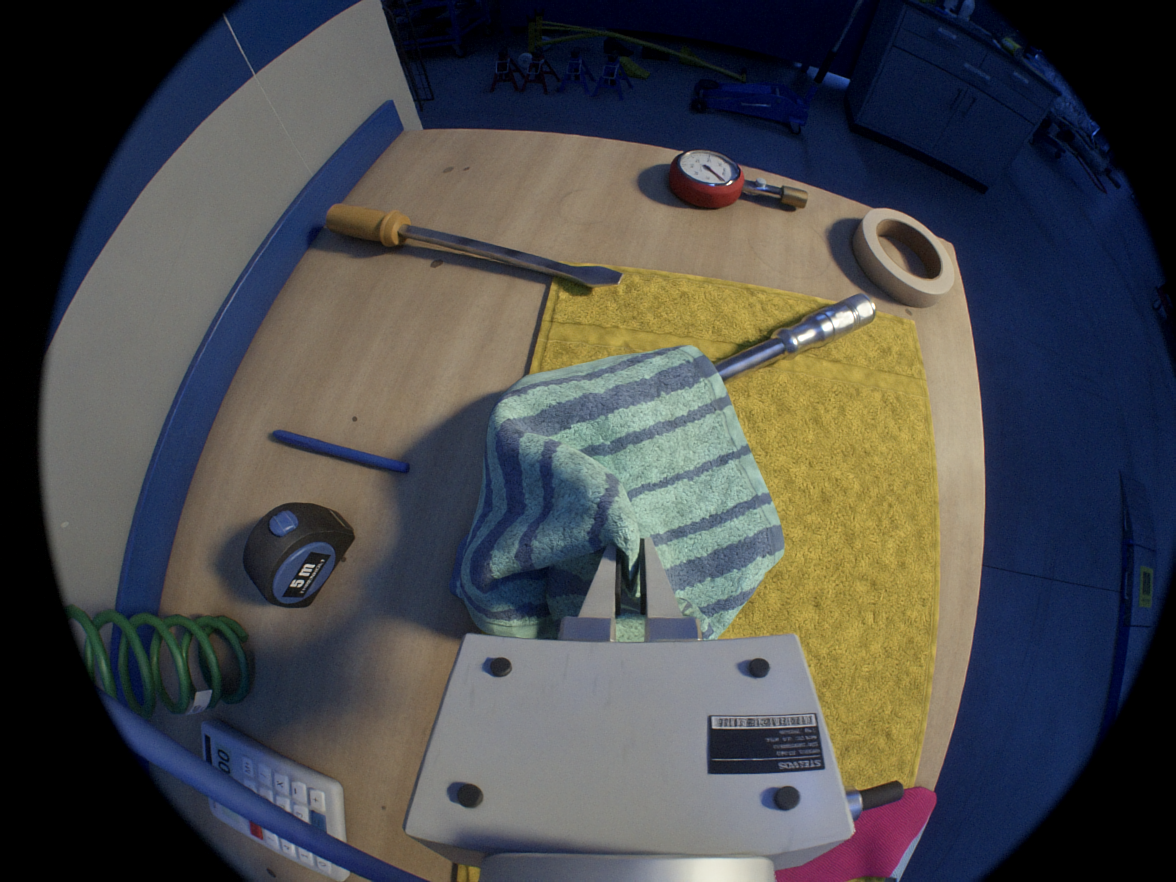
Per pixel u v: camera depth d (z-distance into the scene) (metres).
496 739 0.089
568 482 0.196
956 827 0.784
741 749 0.085
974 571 0.260
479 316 0.328
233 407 0.305
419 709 0.235
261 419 0.301
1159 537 1.059
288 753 0.213
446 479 0.286
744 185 0.360
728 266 0.345
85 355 0.155
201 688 0.221
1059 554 1.090
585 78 1.943
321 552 0.234
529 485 0.212
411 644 0.249
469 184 0.384
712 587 0.251
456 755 0.084
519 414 0.246
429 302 0.334
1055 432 1.257
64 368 0.137
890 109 1.579
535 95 1.878
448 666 0.245
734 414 0.282
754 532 0.261
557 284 0.333
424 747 0.226
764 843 0.062
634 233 0.357
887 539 0.267
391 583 0.262
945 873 0.710
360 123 0.367
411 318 0.329
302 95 0.271
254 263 0.300
